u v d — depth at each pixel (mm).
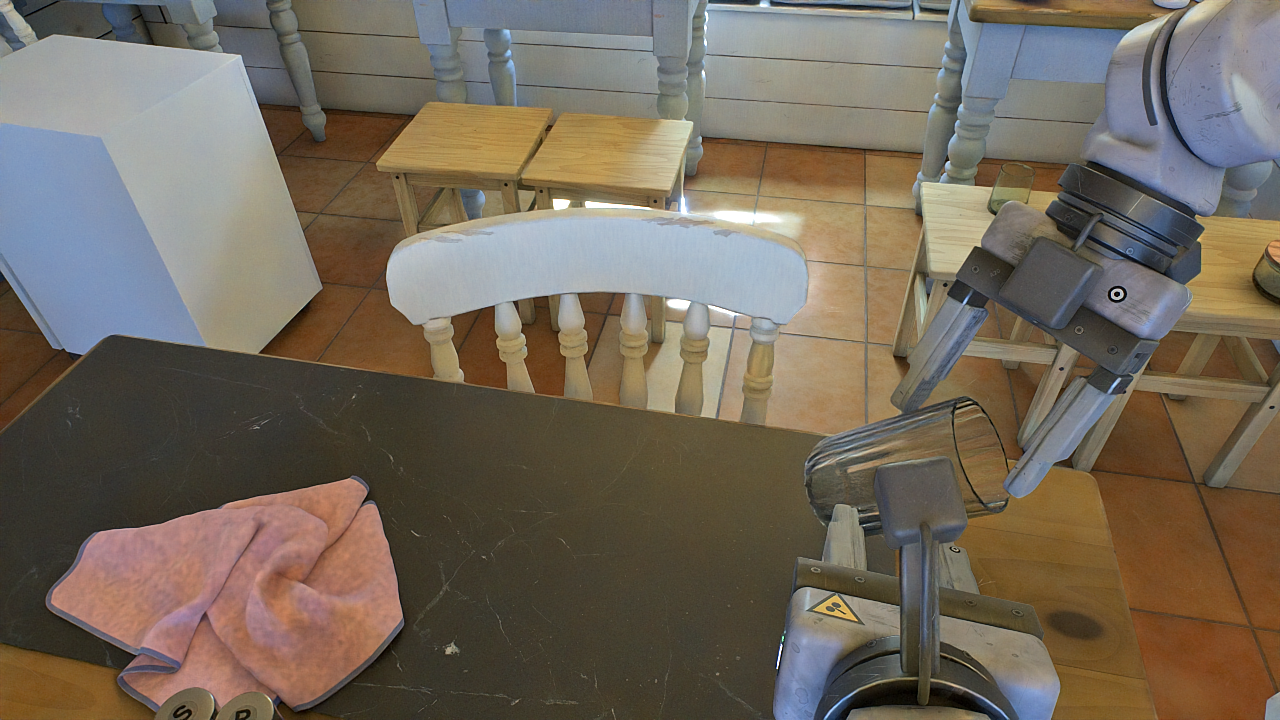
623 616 623
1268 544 1557
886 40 2520
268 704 462
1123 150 386
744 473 727
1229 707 1324
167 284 1668
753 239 842
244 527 642
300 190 2623
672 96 2056
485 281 886
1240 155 366
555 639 609
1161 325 390
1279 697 526
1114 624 613
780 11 2510
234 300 1831
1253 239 1537
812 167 2682
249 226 1835
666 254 874
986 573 648
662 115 2090
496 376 1947
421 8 2005
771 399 1873
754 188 2587
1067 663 590
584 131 1917
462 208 2224
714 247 859
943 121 2223
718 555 663
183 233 1659
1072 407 412
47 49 1761
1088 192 392
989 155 2697
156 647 580
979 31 1696
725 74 2689
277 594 624
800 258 835
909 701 258
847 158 2724
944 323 456
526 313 2067
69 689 588
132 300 1740
